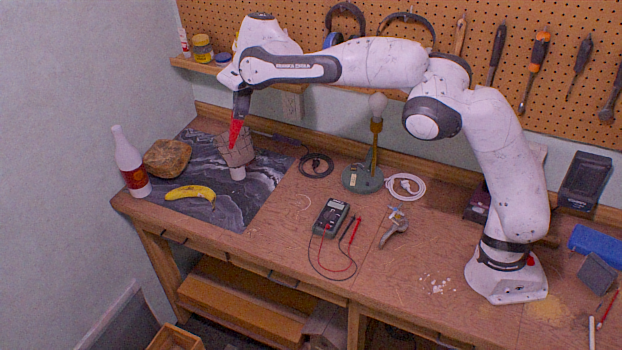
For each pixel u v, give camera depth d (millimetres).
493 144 965
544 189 1056
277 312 1973
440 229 1470
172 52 1730
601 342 1177
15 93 1210
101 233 1644
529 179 1005
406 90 1015
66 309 1584
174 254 2106
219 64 1611
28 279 1406
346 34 1409
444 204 1545
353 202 1571
